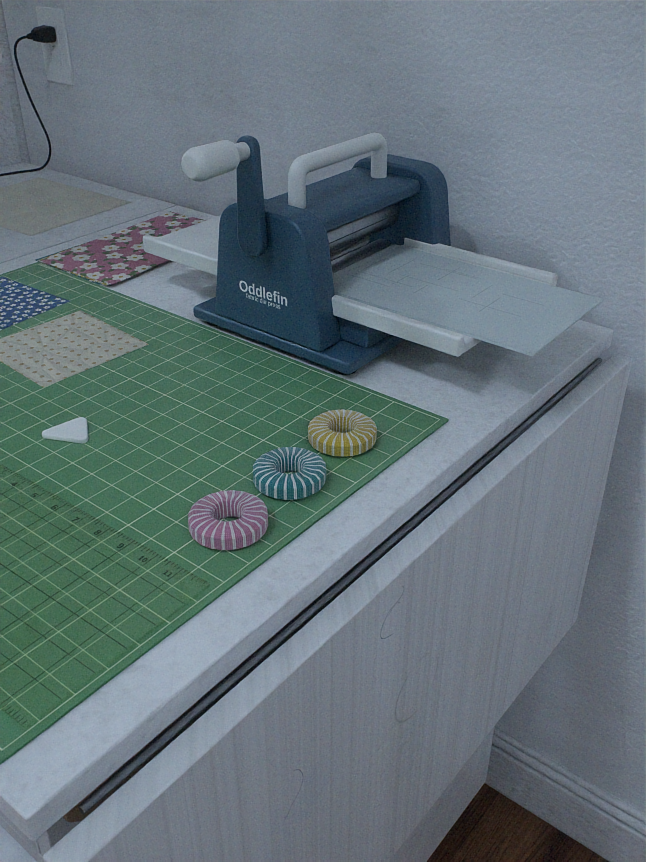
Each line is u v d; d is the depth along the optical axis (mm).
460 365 880
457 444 756
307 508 674
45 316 975
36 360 883
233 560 622
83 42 1379
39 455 737
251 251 834
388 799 810
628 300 981
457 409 806
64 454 738
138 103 1358
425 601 715
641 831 1313
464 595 784
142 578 601
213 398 819
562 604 1075
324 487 698
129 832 485
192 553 629
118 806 489
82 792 483
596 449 961
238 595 595
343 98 1111
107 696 521
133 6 1277
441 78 1012
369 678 678
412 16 1003
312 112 1151
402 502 685
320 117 1146
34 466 723
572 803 1382
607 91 900
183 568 610
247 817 593
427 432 768
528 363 884
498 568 834
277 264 844
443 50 996
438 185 960
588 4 876
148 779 503
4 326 951
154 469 719
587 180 953
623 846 1348
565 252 1005
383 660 688
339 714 656
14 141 1582
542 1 903
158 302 1013
